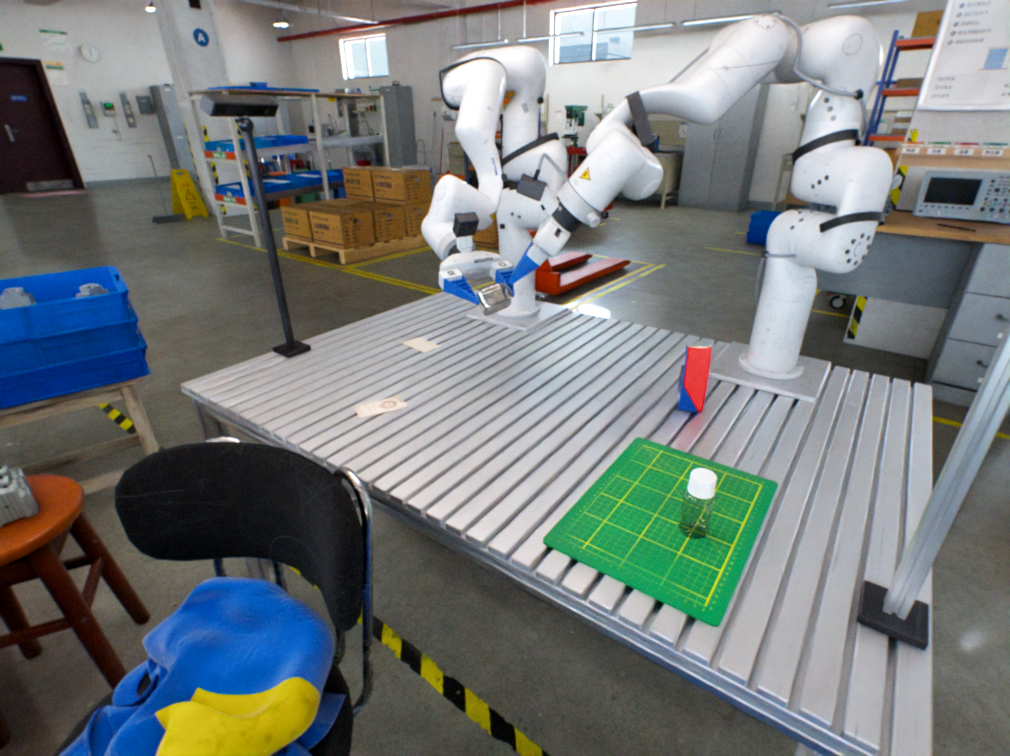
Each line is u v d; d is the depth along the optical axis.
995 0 2.277
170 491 0.660
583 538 0.665
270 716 0.533
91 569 1.208
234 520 0.683
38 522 1.028
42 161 9.849
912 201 2.700
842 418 0.937
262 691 0.588
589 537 0.667
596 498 0.735
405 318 1.413
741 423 0.922
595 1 8.075
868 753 0.453
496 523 0.695
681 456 0.827
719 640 0.552
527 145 1.228
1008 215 2.333
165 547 0.680
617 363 1.150
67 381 1.601
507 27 9.100
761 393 1.023
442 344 1.249
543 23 8.690
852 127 0.871
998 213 2.355
